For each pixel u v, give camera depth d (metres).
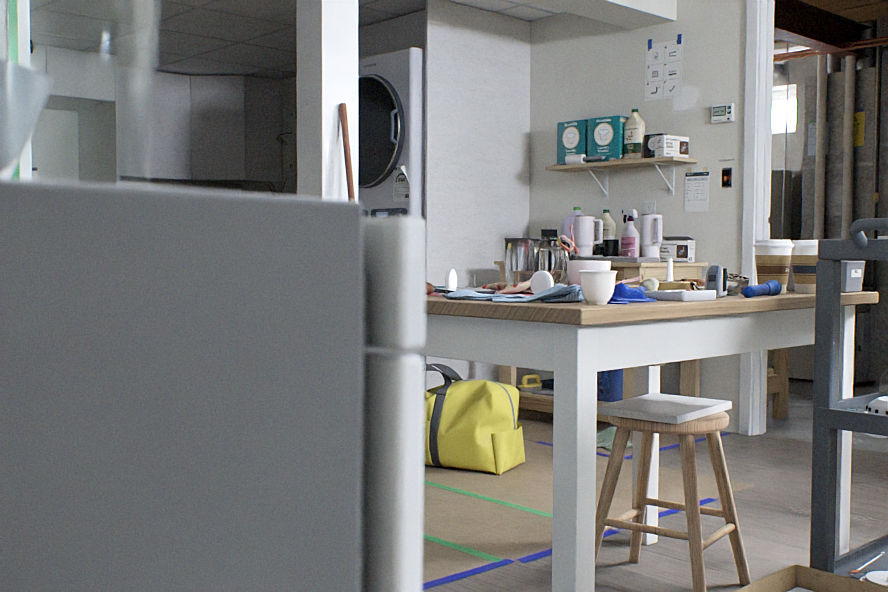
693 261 4.619
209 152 7.078
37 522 0.356
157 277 0.384
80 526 0.367
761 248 2.180
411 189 4.934
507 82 5.297
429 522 3.006
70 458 0.363
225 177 7.082
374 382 0.487
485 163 5.205
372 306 0.487
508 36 5.289
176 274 0.389
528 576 2.509
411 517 0.480
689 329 1.895
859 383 6.296
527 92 5.409
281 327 0.424
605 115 5.045
